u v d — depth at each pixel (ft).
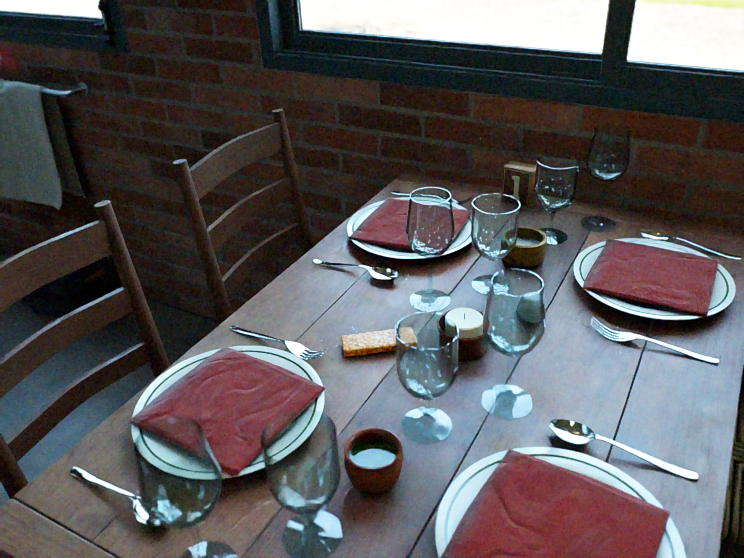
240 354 3.423
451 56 5.219
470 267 4.228
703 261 3.973
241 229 7.111
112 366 4.179
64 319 3.859
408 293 4.002
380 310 3.865
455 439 2.994
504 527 2.472
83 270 7.825
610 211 4.782
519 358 3.461
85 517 2.713
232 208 5.006
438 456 2.914
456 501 2.619
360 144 5.852
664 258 4.024
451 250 4.254
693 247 4.312
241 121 6.377
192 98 6.554
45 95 7.414
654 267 3.940
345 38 5.597
